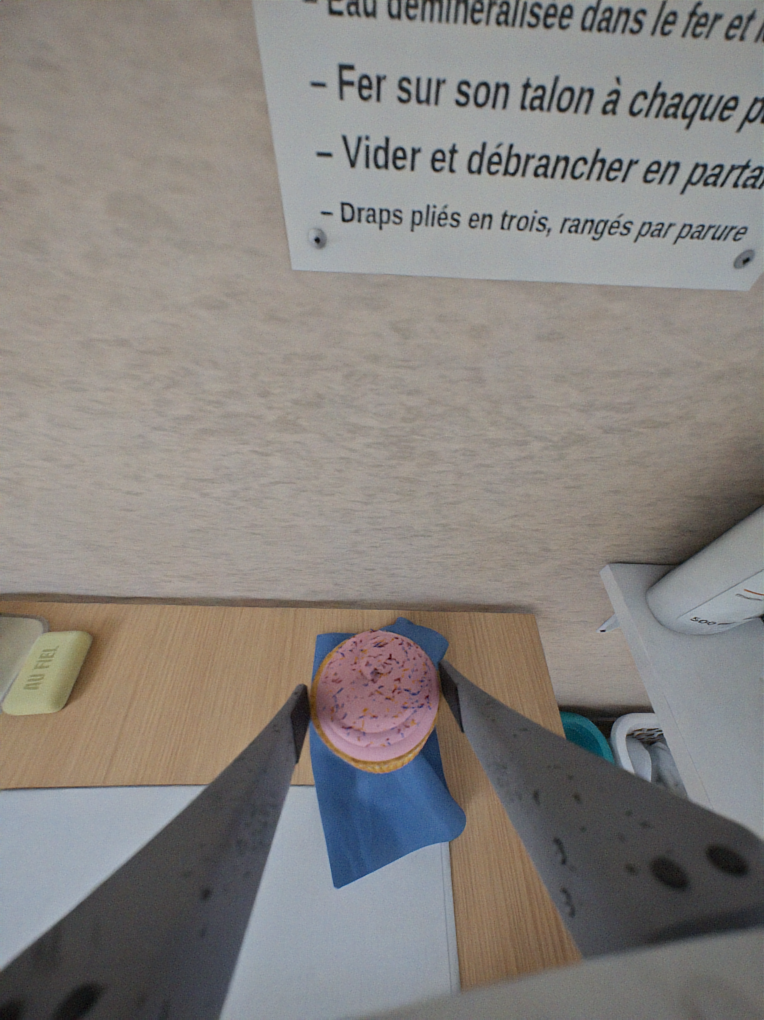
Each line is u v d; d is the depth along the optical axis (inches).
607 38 4.31
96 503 11.58
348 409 8.64
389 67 4.50
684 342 7.28
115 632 15.63
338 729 5.76
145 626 15.84
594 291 6.56
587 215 5.63
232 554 14.01
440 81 4.58
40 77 4.65
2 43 4.44
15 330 7.22
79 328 7.18
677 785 34.64
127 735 13.35
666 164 5.17
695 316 6.89
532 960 10.39
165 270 6.36
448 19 4.22
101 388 8.25
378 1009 9.71
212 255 6.17
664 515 11.80
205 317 6.99
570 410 8.60
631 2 4.12
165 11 4.25
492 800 12.58
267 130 5.00
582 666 25.87
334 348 7.45
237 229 5.88
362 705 5.59
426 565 14.55
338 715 5.73
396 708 5.54
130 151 5.18
